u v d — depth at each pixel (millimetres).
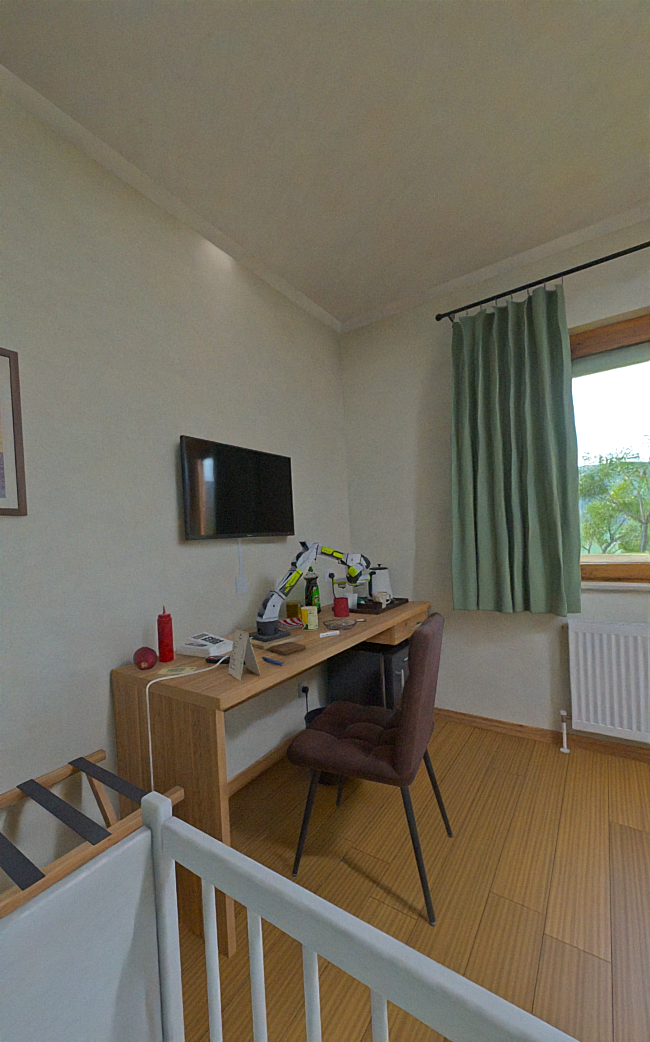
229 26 1187
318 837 1649
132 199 1646
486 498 2266
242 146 1551
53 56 1238
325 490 2724
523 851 1525
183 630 1775
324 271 2307
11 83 1285
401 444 2714
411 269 2328
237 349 2099
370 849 1572
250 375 2172
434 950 1182
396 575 2770
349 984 1104
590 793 1833
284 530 2237
